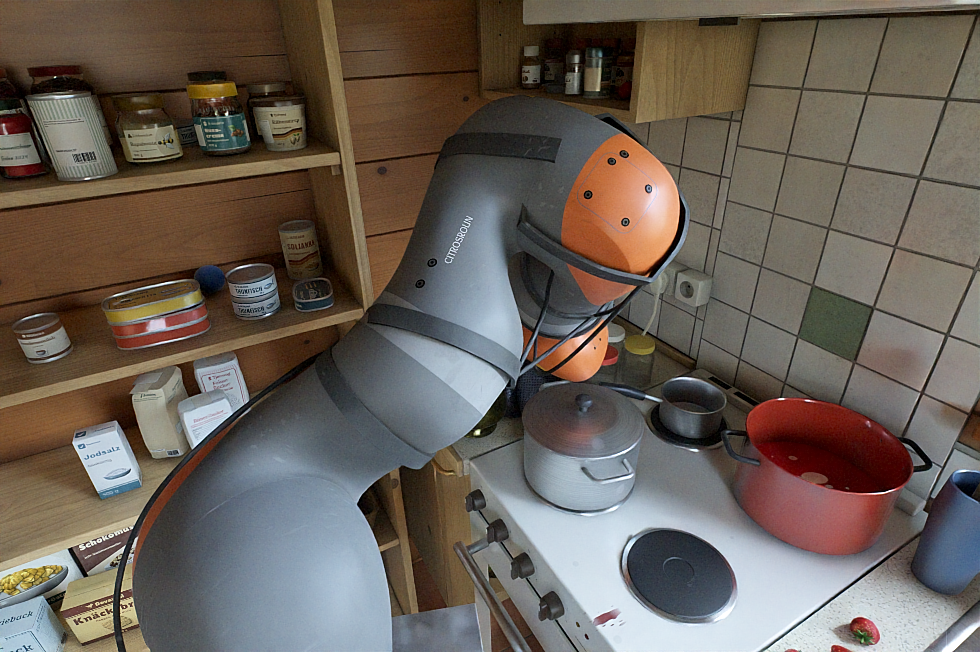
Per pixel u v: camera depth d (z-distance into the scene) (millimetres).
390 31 1146
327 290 1066
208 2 981
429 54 1204
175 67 996
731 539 835
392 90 1197
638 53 836
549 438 856
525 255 618
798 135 906
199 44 999
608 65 1020
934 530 723
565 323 653
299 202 1200
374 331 422
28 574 1141
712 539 837
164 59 984
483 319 426
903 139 776
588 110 969
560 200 446
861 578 785
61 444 1169
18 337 872
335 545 385
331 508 408
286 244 1133
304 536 378
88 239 1041
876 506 744
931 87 732
